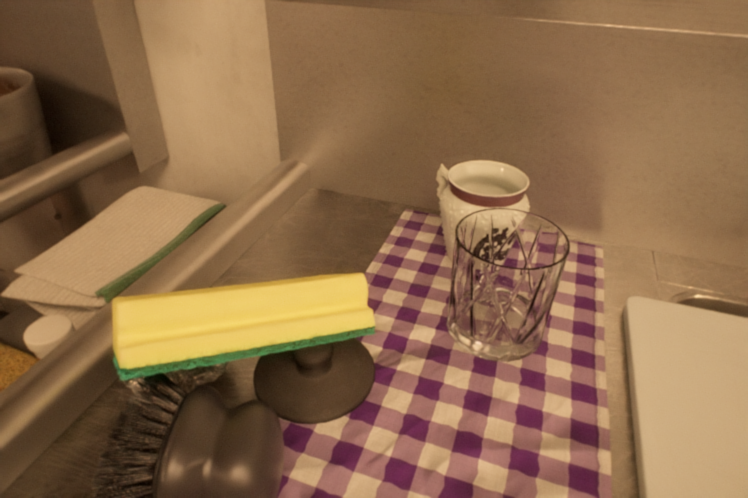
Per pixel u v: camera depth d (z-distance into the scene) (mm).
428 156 563
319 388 360
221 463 249
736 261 506
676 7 430
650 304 439
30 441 318
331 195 624
